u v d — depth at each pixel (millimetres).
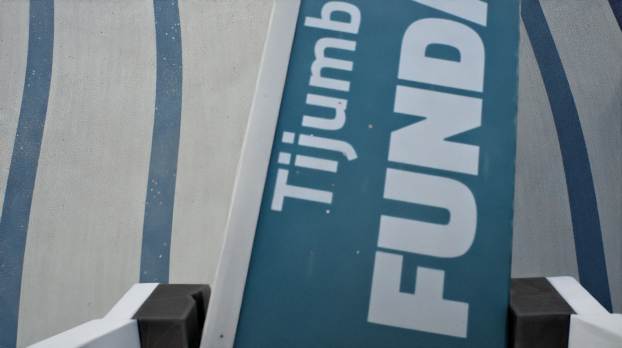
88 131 191
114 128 192
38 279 174
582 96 200
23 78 198
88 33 204
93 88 197
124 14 207
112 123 193
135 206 183
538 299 87
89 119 193
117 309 91
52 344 78
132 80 198
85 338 80
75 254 177
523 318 82
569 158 192
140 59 201
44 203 182
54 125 192
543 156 192
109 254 177
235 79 200
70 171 186
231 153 190
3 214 181
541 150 193
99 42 203
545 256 180
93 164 187
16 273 175
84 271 175
